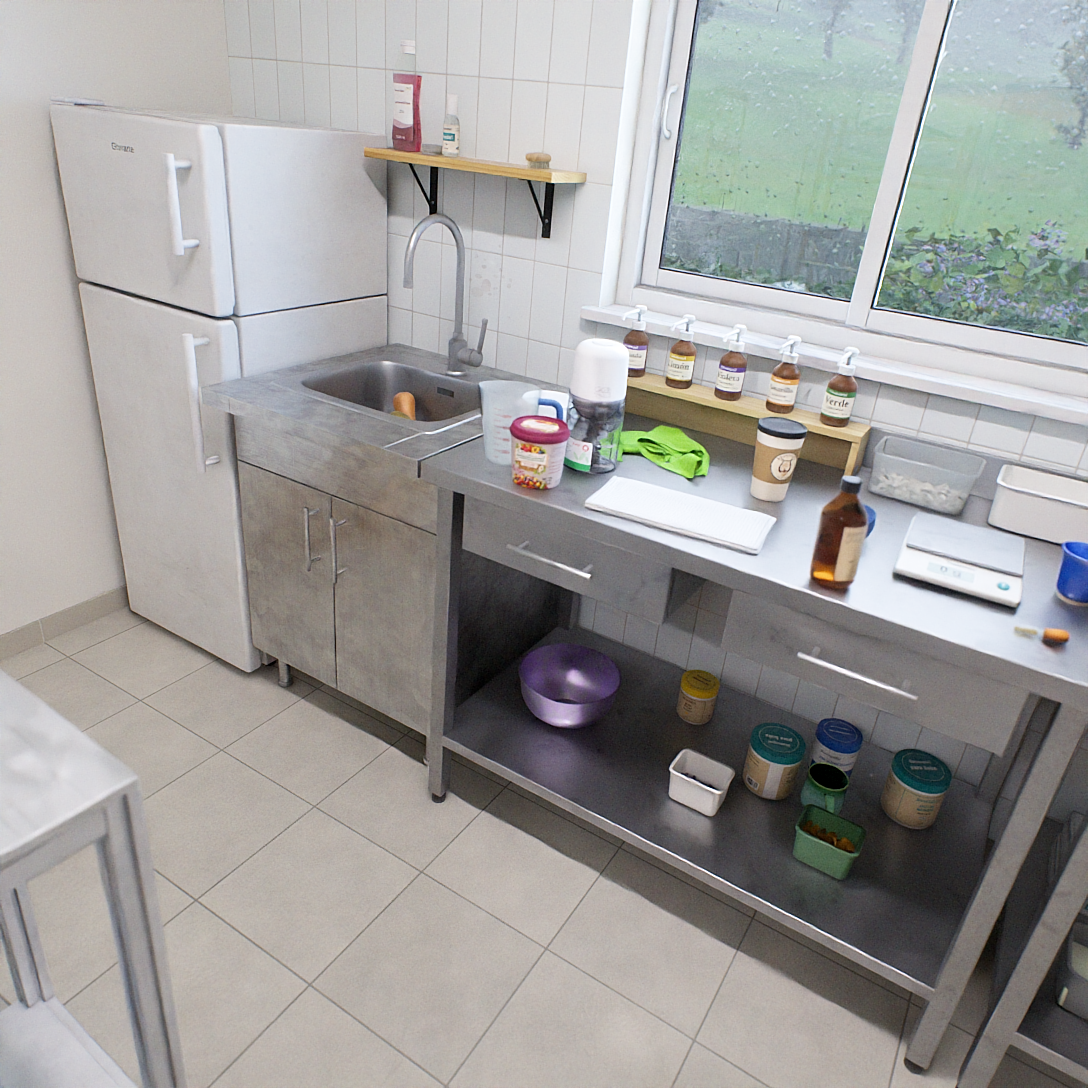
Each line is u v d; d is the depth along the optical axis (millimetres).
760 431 1578
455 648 1871
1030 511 1562
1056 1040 1411
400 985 1622
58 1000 1540
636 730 2029
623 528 1454
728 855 1702
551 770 1876
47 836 839
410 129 2081
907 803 1789
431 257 2300
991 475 1724
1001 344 1732
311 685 2422
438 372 2206
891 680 1298
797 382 1771
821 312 1927
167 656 2484
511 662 2301
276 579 2166
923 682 1272
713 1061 1546
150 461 2270
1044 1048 1397
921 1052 1531
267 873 1826
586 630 2411
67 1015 1379
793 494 1669
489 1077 1483
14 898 1291
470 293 2272
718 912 1841
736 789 1876
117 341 2163
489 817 2028
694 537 1447
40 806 859
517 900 1821
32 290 2176
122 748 2127
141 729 2195
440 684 1889
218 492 2156
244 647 2340
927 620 1260
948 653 1224
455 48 2053
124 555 2511
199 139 1769
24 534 2354
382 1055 1501
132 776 907
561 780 1851
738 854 1706
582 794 1818
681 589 1519
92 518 2514
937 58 1630
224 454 2089
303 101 2350
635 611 1511
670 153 1985
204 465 2066
